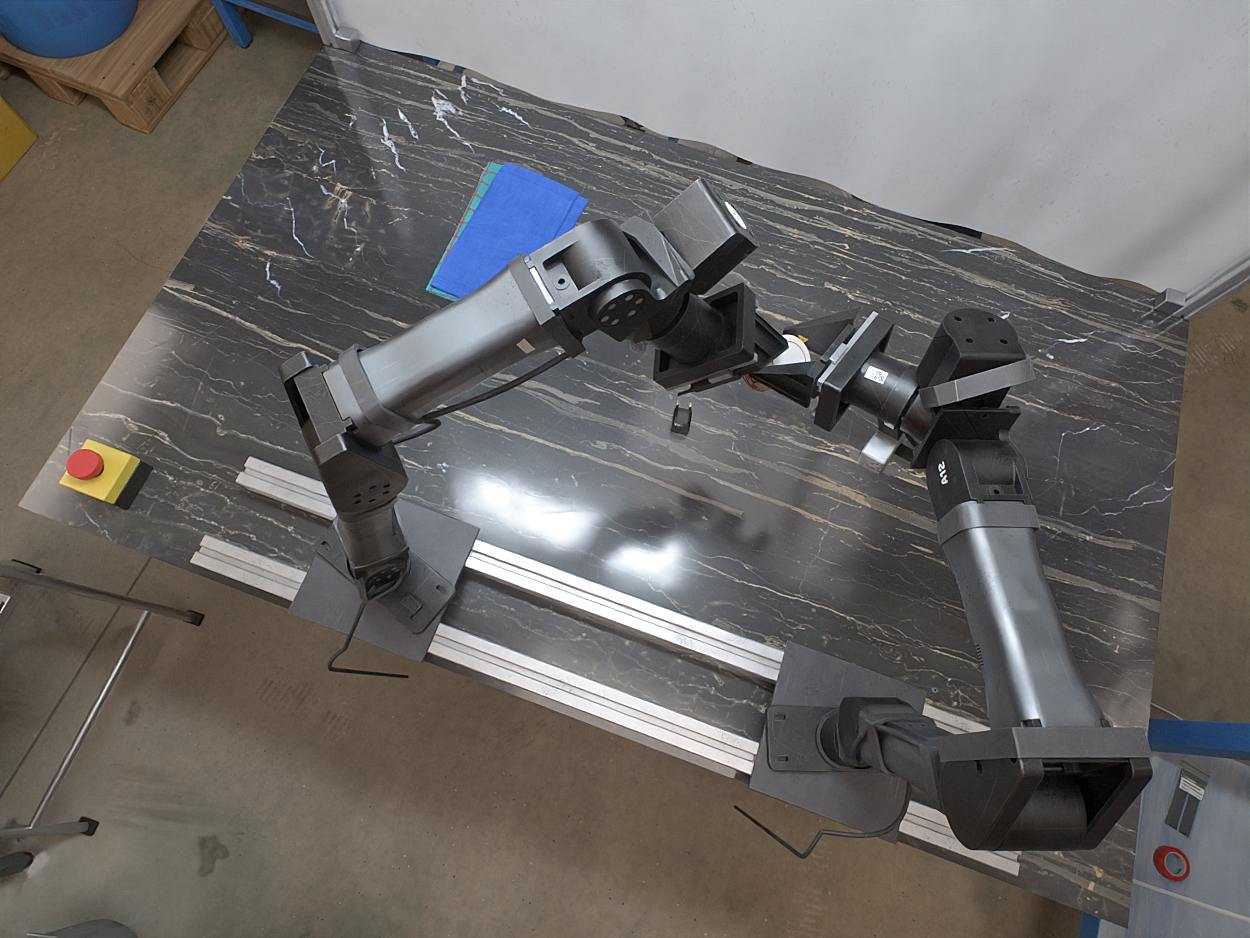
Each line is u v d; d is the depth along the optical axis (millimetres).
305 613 893
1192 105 875
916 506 1022
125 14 1971
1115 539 1020
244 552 920
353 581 899
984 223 1162
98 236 1953
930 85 965
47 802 1396
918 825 852
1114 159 979
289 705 1592
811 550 995
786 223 1169
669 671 935
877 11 908
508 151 1191
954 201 1133
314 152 1173
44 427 1773
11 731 1551
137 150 2048
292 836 1510
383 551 752
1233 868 1350
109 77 1949
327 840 1511
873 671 902
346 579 909
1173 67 848
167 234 1964
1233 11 776
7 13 1810
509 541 981
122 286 1907
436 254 1121
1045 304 1141
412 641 888
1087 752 444
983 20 865
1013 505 541
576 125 1214
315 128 1189
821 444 1047
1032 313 1134
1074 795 486
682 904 1501
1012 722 472
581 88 1189
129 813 1511
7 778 1522
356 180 1159
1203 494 1851
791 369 674
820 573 985
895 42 937
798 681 893
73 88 2054
